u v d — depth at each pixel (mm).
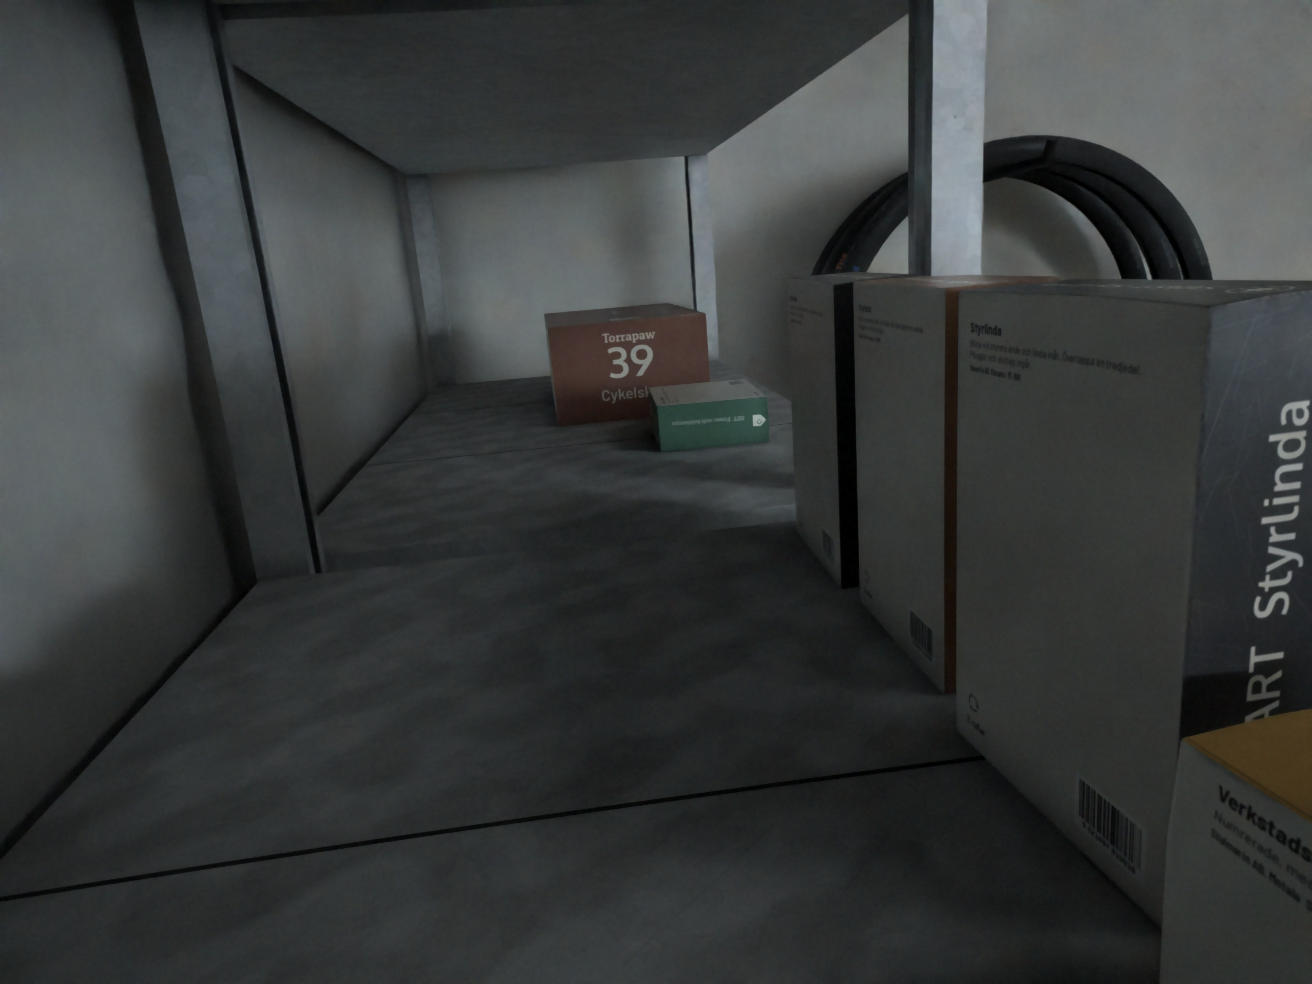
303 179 916
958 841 290
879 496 434
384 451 1014
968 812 304
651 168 1664
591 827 312
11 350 398
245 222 555
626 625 479
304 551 603
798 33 709
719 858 291
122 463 483
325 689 434
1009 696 310
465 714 398
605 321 1067
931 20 571
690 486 754
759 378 1783
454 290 1676
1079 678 269
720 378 1378
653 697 399
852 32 722
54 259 441
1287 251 1844
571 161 1463
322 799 342
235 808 342
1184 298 220
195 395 587
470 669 442
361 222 1182
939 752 340
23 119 430
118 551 469
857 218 1573
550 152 1324
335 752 375
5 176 410
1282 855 176
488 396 1387
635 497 734
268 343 572
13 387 397
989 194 1747
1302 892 173
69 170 465
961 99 581
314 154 973
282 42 619
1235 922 190
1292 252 1846
